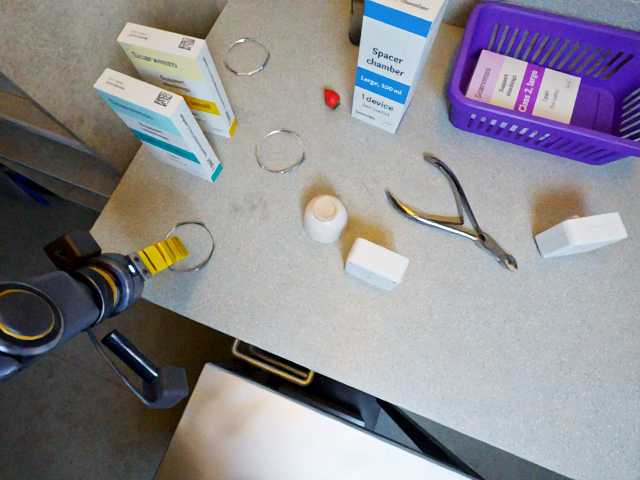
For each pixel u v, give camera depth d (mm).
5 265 1420
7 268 1415
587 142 401
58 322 179
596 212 443
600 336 399
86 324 204
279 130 489
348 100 506
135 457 1197
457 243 437
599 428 371
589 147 468
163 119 348
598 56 461
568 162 465
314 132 491
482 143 478
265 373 1265
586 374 388
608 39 442
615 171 459
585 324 403
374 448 385
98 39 481
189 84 401
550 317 407
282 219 454
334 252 439
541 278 421
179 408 1239
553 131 403
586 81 492
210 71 391
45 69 427
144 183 476
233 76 525
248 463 385
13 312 158
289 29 548
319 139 488
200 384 411
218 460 386
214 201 465
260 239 447
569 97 459
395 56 370
